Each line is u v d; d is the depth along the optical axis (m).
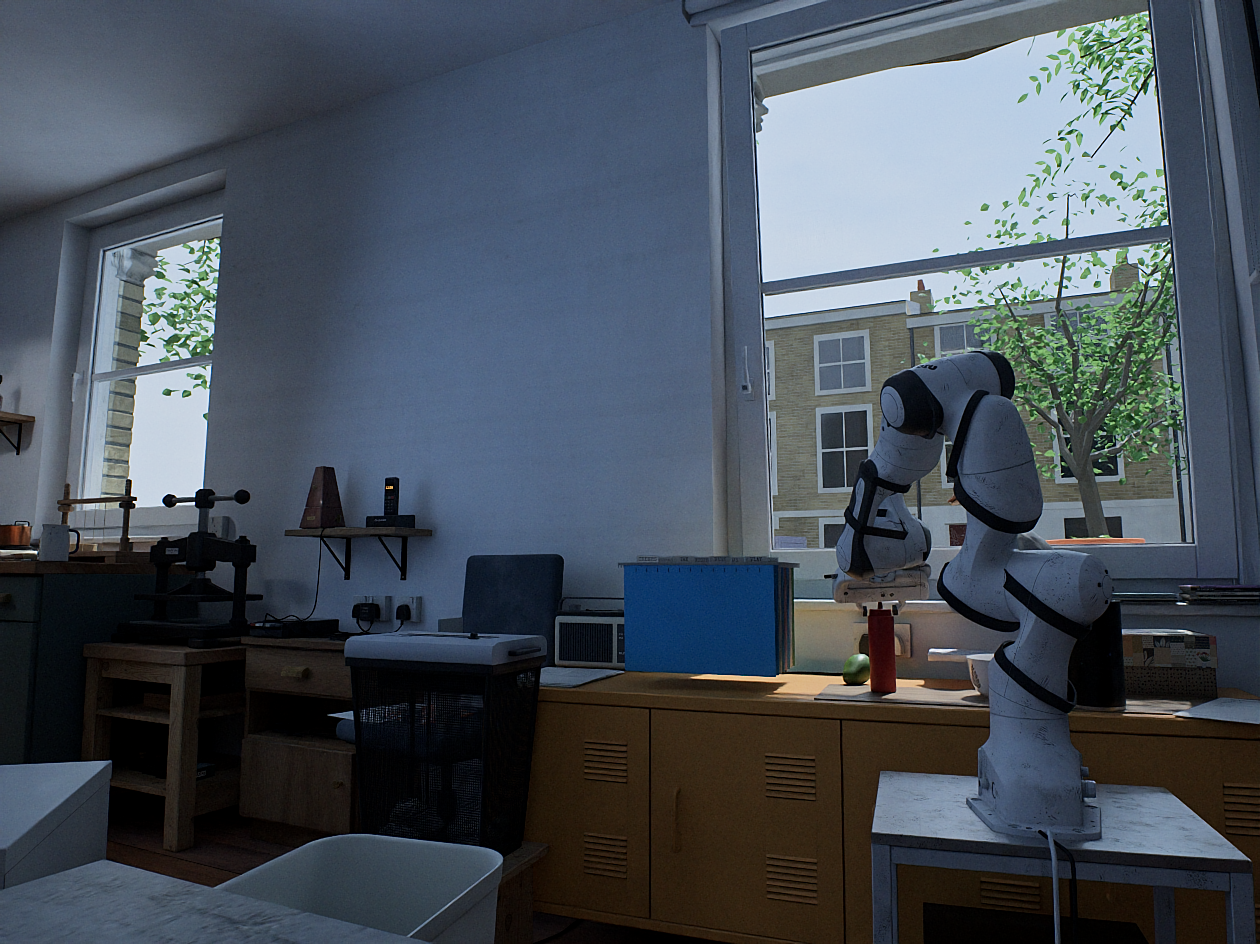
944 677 2.076
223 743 3.125
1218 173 2.050
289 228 3.296
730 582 1.795
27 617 2.710
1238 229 1.946
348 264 3.130
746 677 2.034
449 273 2.912
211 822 2.805
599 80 2.736
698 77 2.578
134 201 3.827
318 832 2.525
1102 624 1.499
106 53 2.881
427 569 2.803
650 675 2.075
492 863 1.084
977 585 1.256
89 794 1.256
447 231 2.939
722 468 2.492
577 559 2.562
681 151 2.573
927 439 1.398
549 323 2.707
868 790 1.578
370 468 2.963
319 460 3.075
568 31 2.803
